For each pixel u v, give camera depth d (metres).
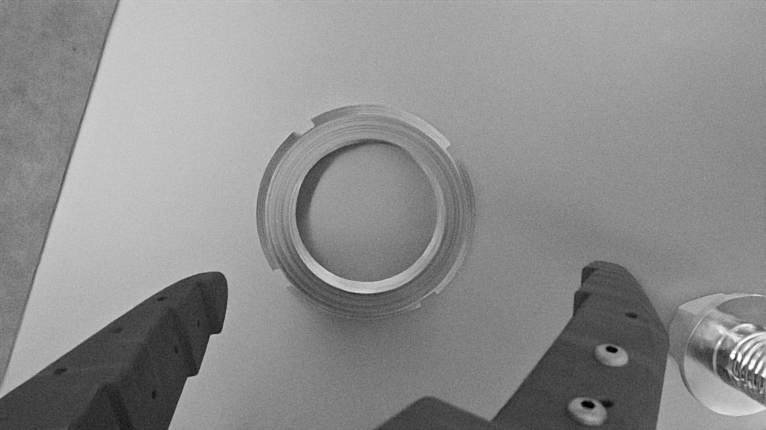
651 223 0.144
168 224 0.133
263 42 0.128
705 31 0.137
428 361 0.144
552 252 0.142
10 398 0.066
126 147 0.129
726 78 0.140
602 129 0.139
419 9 0.130
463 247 0.132
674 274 0.146
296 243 0.128
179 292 0.091
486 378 0.146
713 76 0.139
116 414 0.070
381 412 0.145
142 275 0.134
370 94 0.132
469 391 0.146
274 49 0.129
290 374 0.141
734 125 0.142
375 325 0.141
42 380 0.069
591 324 0.072
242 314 0.138
